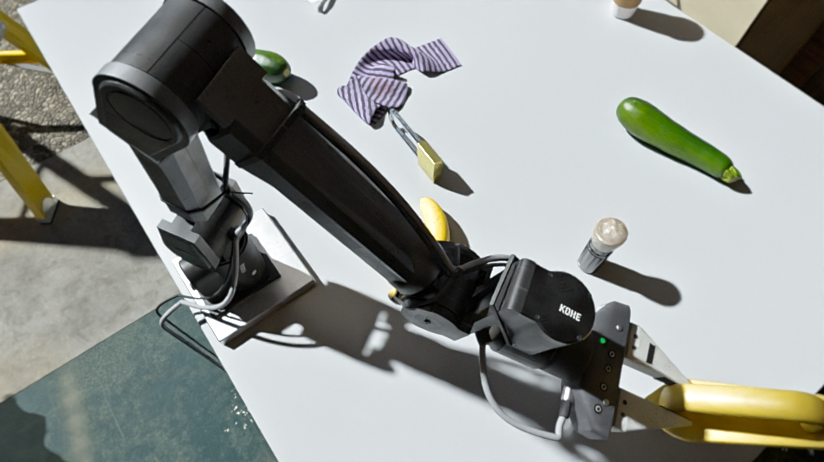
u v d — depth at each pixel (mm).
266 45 908
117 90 289
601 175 772
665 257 707
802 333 655
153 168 422
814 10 1185
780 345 648
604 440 598
